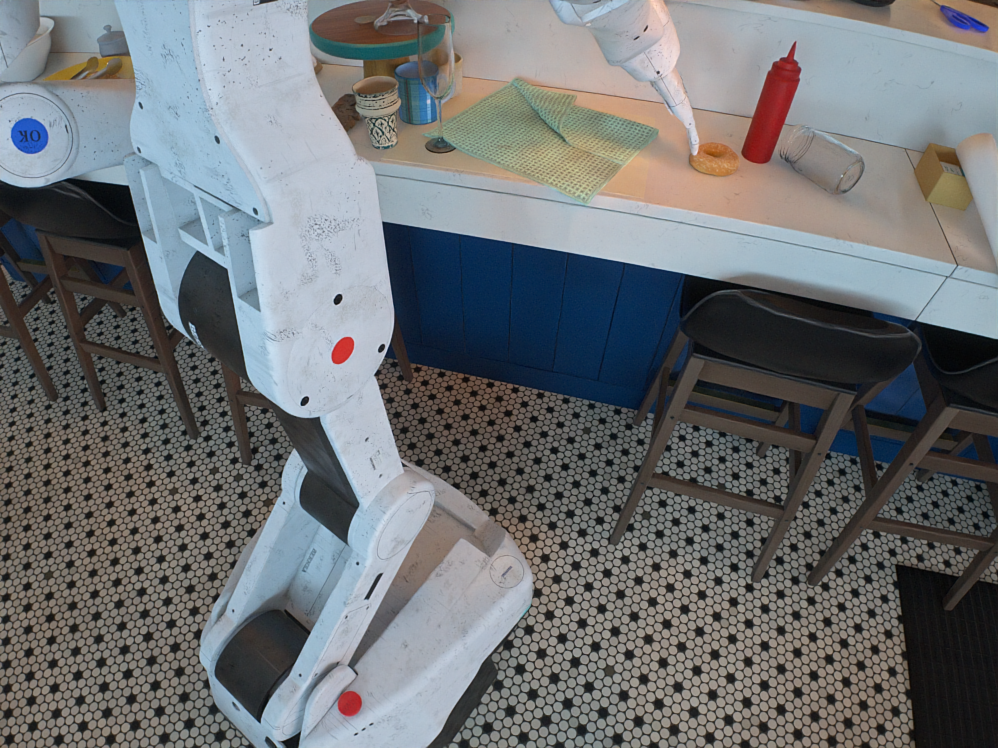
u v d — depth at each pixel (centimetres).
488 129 104.0
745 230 89.2
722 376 114.6
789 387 111.2
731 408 154.1
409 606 103.0
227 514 154.1
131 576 142.0
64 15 128.1
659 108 112.0
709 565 146.9
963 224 90.1
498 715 124.3
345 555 97.2
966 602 138.4
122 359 158.2
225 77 36.4
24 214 119.6
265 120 39.3
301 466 86.7
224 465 163.8
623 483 162.1
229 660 88.6
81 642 130.6
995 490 126.0
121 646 130.7
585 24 51.0
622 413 177.6
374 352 59.0
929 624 135.2
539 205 96.3
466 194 98.3
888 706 123.9
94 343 158.7
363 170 45.2
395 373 186.6
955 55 91.0
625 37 62.2
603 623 137.5
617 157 97.8
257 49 37.3
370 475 78.3
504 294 155.4
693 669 130.6
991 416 104.8
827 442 114.5
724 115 111.1
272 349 46.8
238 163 38.1
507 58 114.6
